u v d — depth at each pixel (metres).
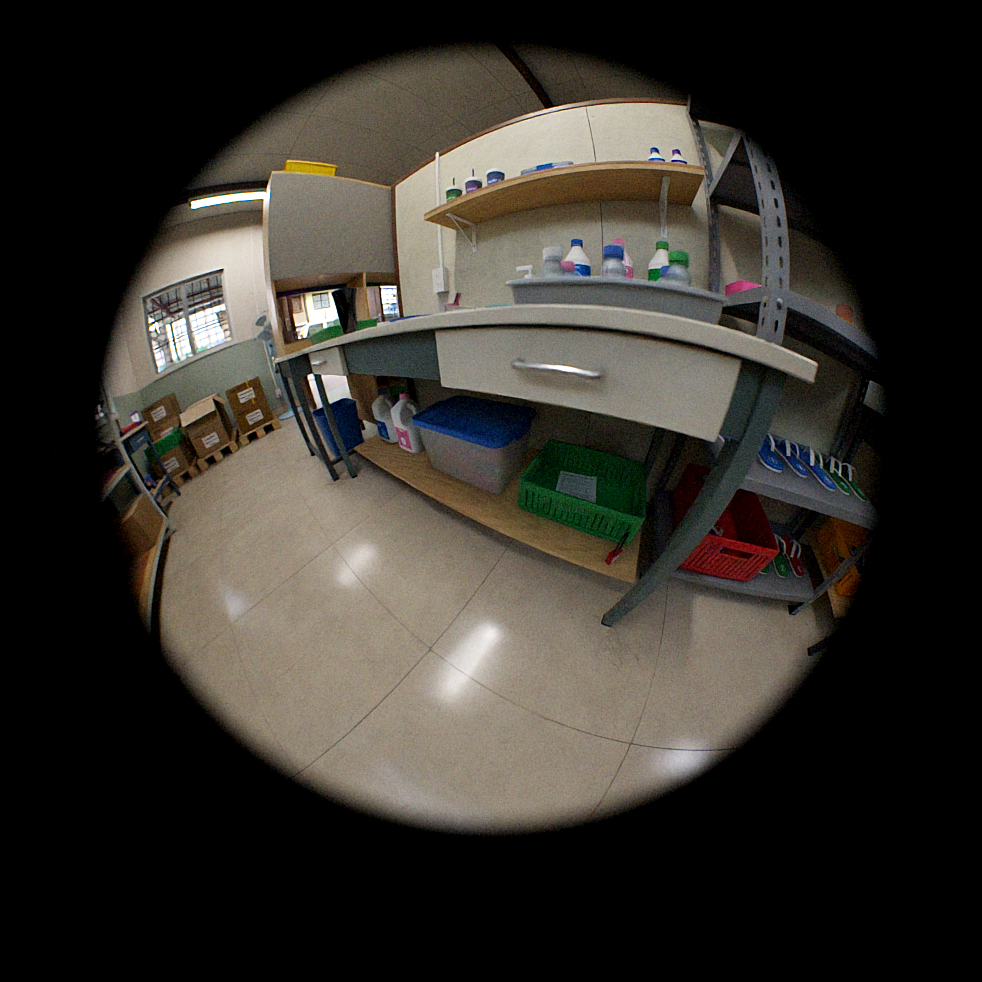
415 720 0.256
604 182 0.333
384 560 0.693
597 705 0.271
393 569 0.664
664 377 0.185
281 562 0.601
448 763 0.162
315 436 0.948
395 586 0.607
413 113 0.587
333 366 0.605
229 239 0.867
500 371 0.293
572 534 0.604
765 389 0.125
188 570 0.355
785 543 0.347
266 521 0.773
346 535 0.777
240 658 0.216
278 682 0.222
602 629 0.455
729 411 0.164
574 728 0.230
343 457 1.041
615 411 0.232
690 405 0.179
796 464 0.247
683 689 0.224
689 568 0.443
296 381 0.800
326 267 0.718
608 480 0.775
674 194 0.275
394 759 0.148
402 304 1.112
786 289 0.113
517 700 0.316
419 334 0.365
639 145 0.239
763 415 0.135
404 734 0.217
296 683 0.247
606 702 0.272
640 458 0.795
